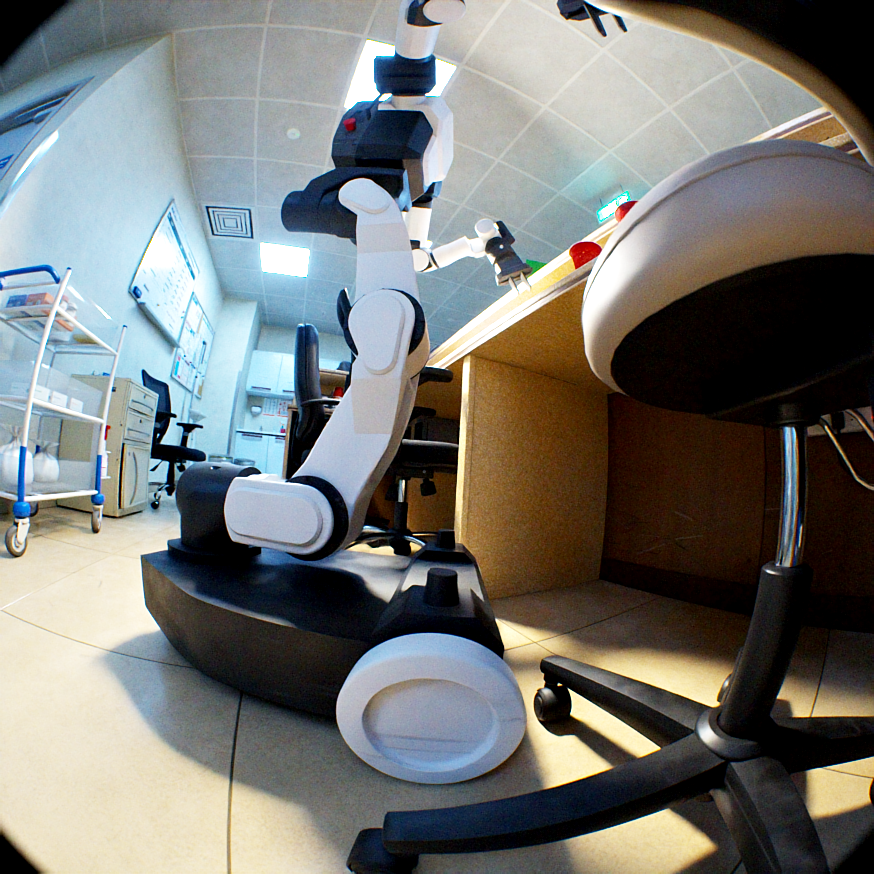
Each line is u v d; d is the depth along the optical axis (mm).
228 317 3847
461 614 336
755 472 654
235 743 252
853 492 358
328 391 2853
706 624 605
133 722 199
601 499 1172
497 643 323
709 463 803
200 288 2846
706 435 820
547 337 800
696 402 287
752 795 63
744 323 128
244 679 326
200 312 3023
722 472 758
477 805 148
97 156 577
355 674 267
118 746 147
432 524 2097
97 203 785
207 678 365
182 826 97
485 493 962
